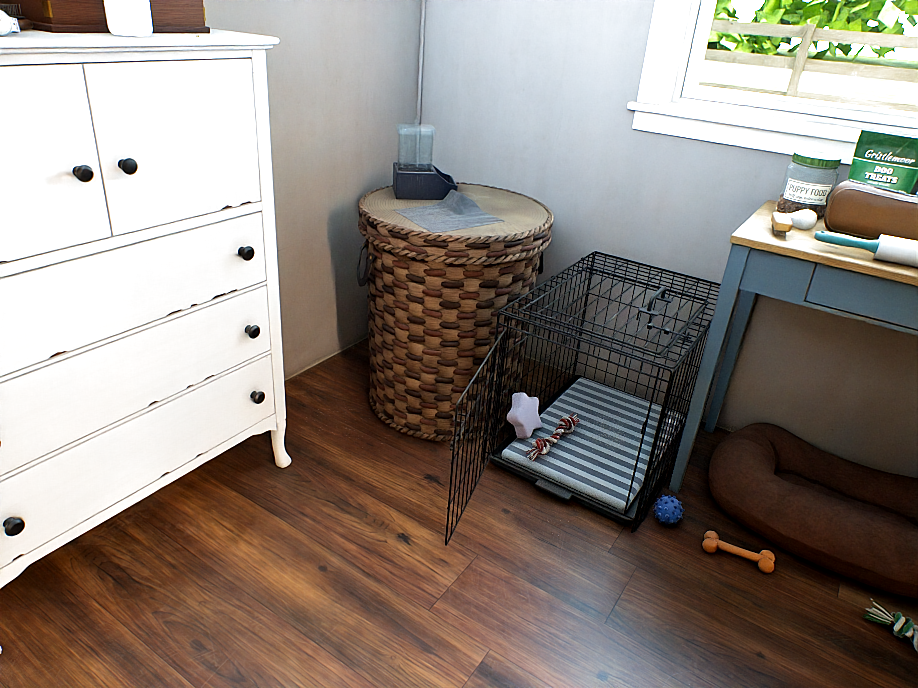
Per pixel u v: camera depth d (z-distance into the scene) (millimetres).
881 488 1746
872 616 1479
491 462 1879
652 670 1319
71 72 1049
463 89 2220
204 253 1367
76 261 1148
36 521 1235
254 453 1843
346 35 1953
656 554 1603
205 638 1314
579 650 1349
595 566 1555
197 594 1407
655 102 1878
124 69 1116
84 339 1204
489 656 1322
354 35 1980
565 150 2092
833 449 1944
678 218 1966
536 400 1936
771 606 1485
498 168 2249
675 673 1317
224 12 1601
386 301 1810
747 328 1964
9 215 1037
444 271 1689
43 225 1084
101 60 1082
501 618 1406
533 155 2159
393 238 1681
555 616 1420
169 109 1206
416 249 1653
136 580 1429
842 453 1934
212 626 1340
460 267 1685
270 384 1654
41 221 1079
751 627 1429
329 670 1271
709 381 1645
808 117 1792
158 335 1334
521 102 2119
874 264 1358
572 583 1504
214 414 1527
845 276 1399
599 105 1983
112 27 1105
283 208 1954
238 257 1445
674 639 1388
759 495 1631
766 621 1446
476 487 1778
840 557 1526
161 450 1430
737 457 1723
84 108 1082
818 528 1545
